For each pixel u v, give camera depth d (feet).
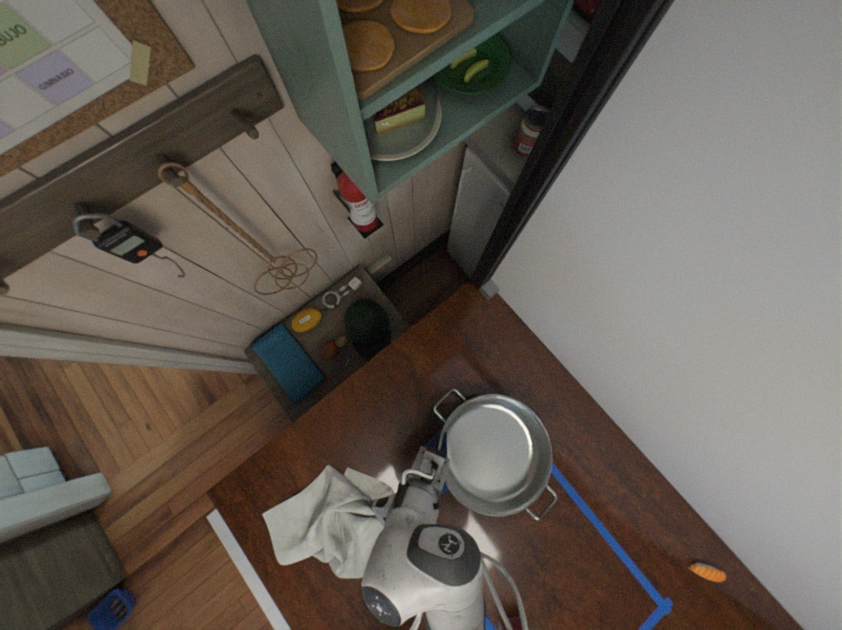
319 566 2.558
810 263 0.964
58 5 1.136
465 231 4.718
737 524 2.270
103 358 2.620
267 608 2.504
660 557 2.589
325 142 1.938
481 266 2.620
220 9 1.441
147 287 2.408
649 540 2.614
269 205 2.550
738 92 0.851
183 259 2.414
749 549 2.364
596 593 2.532
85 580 4.485
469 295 3.050
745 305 1.203
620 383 2.304
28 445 5.333
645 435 2.512
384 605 1.458
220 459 5.302
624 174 1.252
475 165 3.449
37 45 1.174
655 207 1.237
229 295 3.128
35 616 3.880
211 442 5.358
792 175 0.871
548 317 2.541
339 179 2.647
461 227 4.743
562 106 1.131
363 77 1.394
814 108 0.766
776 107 0.814
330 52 1.093
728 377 1.487
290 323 4.199
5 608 3.729
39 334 2.064
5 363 5.617
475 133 3.230
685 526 2.638
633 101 1.063
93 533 4.929
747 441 1.658
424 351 2.932
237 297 3.240
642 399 2.206
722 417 1.690
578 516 2.648
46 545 4.383
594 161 1.320
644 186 1.218
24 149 1.370
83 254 1.904
